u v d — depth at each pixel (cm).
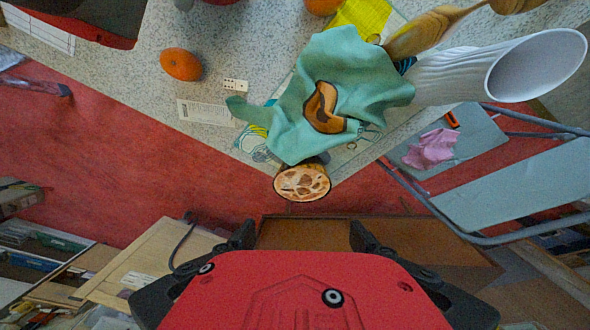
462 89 19.0
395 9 25.7
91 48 32.0
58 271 193.9
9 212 155.0
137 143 127.5
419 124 35.5
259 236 115.4
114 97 37.2
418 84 24.6
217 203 160.7
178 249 116.7
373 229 110.9
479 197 51.2
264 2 26.5
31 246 210.7
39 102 114.2
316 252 9.3
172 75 29.9
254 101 35.4
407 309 6.2
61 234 212.6
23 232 200.2
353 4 25.8
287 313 6.1
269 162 44.0
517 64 19.1
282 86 33.2
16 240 205.8
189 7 24.4
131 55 32.2
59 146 135.0
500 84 20.7
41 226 209.0
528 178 46.3
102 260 204.3
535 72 17.7
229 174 138.5
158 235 117.0
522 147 106.8
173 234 122.6
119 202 171.3
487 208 49.0
